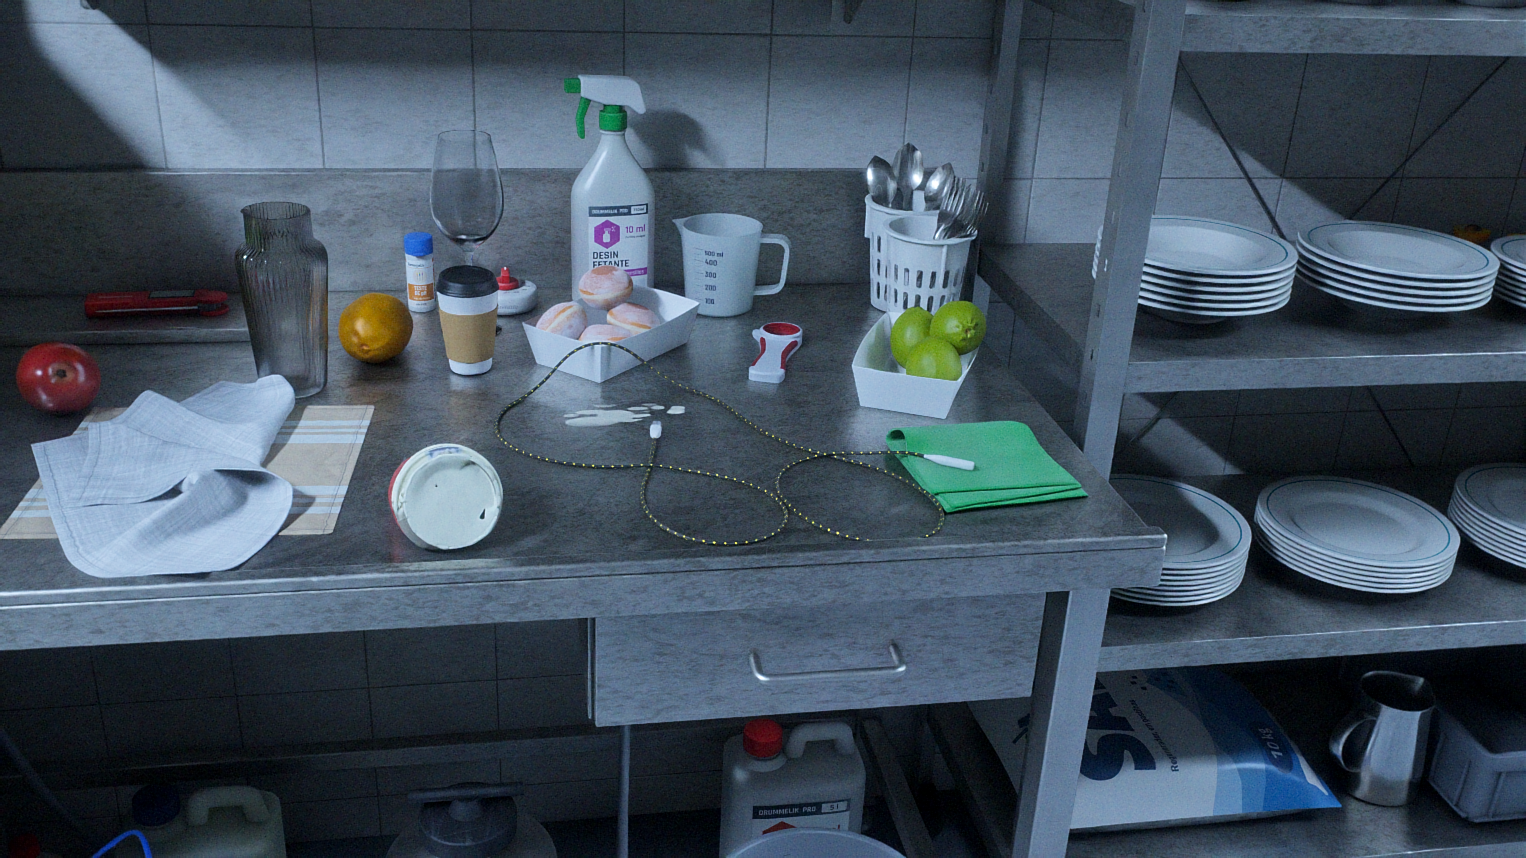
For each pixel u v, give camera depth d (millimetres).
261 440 1320
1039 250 1866
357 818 2110
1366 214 1981
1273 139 1909
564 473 1322
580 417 1439
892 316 1627
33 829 2021
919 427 1387
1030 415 1494
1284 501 1908
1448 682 2268
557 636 2039
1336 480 1966
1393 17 1401
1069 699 1333
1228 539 1768
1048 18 1785
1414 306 1609
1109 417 1526
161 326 1617
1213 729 1963
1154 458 2090
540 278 1789
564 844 2132
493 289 1492
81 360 1370
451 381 1509
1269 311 1580
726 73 1744
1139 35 1372
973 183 1860
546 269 1785
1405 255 1740
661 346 1595
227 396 1445
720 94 1754
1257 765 1911
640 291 1672
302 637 1968
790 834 1798
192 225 1687
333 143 1697
